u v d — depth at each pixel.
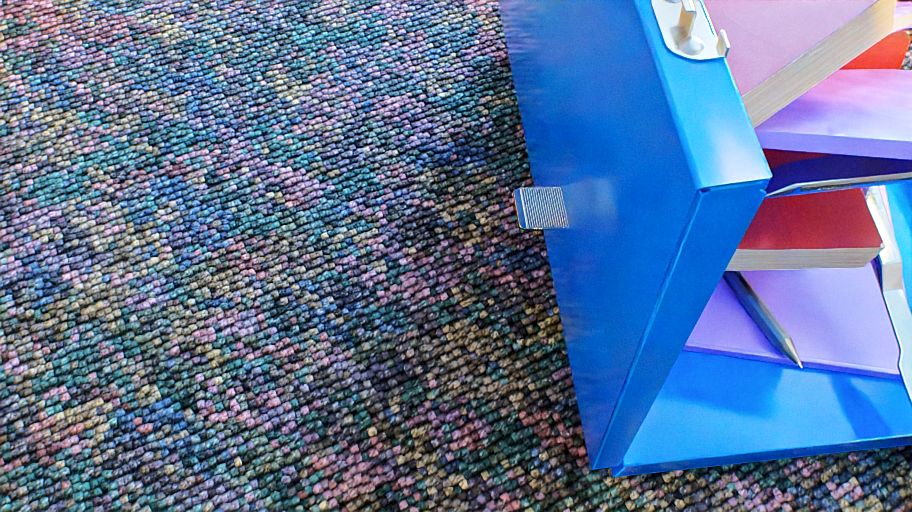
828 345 0.516
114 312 0.519
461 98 0.630
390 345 0.515
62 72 0.628
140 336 0.511
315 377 0.501
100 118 0.605
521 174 0.593
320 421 0.486
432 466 0.474
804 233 0.455
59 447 0.471
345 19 0.672
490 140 0.609
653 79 0.186
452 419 0.490
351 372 0.504
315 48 0.653
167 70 0.633
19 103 0.609
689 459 0.451
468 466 0.475
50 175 0.575
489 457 0.478
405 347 0.514
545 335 0.523
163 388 0.493
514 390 0.502
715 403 0.502
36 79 0.623
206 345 0.509
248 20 0.667
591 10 0.250
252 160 0.589
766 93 0.345
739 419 0.497
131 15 0.664
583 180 0.317
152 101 0.616
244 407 0.489
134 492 0.459
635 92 0.206
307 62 0.644
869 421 0.500
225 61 0.641
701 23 0.185
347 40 0.659
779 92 0.349
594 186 0.292
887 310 0.486
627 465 0.448
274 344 0.512
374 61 0.648
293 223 0.561
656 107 0.187
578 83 0.295
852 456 0.488
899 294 0.489
